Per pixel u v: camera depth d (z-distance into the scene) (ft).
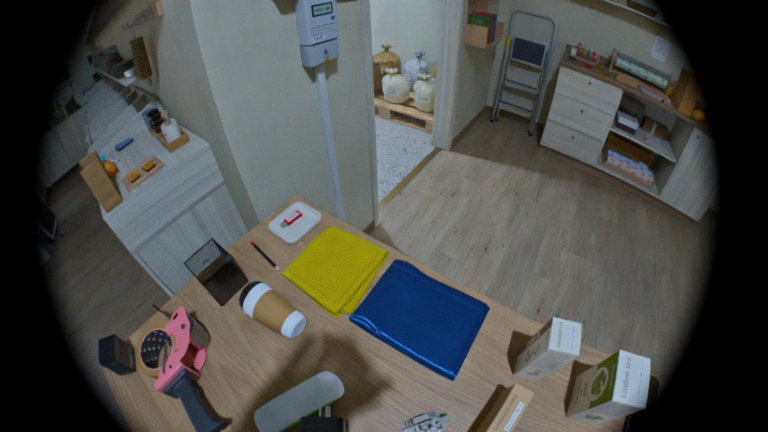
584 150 6.842
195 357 1.309
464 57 6.558
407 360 1.363
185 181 2.916
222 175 3.370
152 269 2.842
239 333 1.461
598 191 6.655
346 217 5.040
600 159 7.038
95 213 6.608
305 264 1.795
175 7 1.843
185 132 3.012
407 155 7.893
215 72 2.190
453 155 7.858
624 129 5.959
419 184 7.006
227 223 3.675
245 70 2.437
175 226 2.984
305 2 2.397
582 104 6.195
